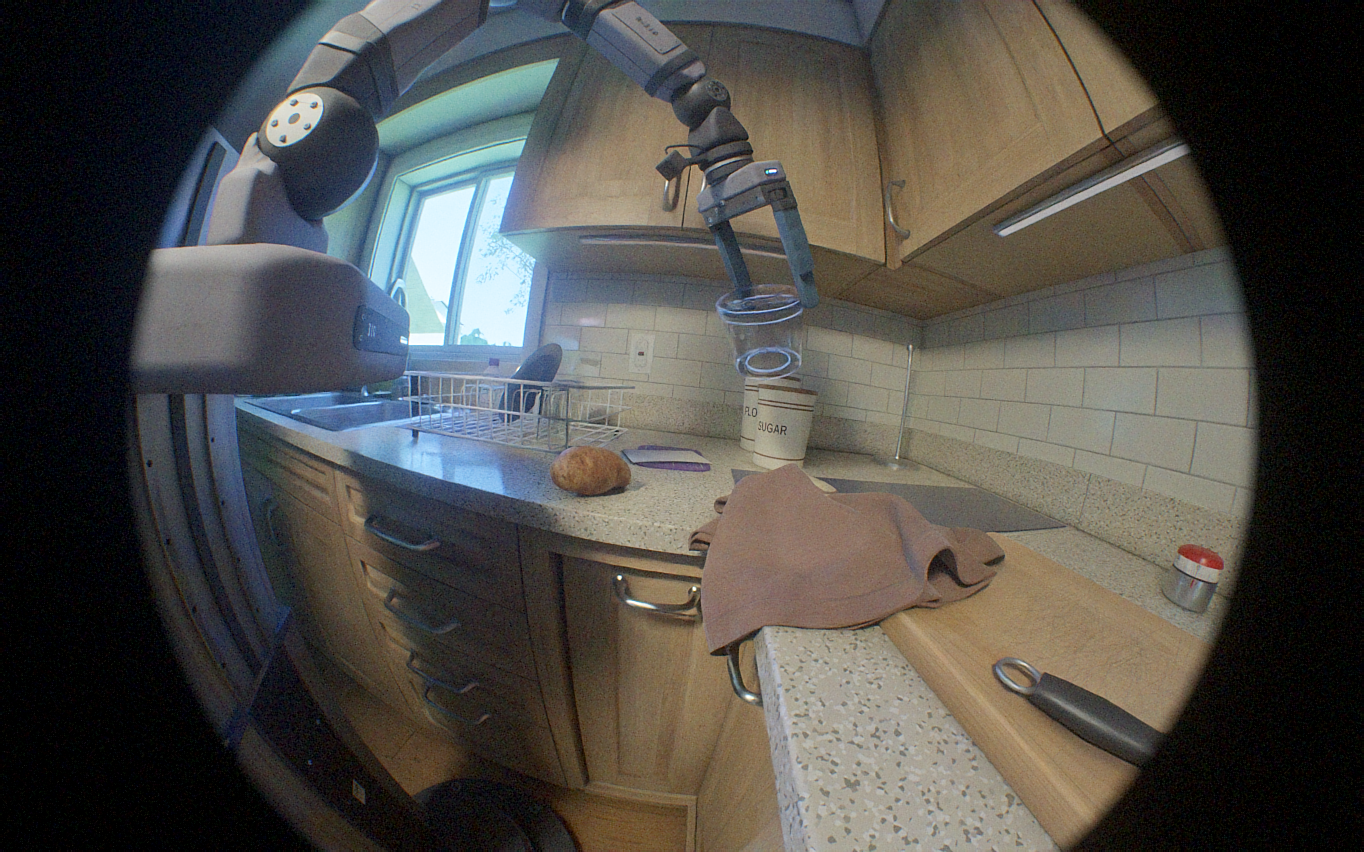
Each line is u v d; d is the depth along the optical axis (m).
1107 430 0.266
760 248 0.630
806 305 0.349
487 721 0.432
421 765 0.393
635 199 0.582
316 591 0.429
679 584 0.377
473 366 0.960
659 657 0.395
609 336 0.936
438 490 0.334
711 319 0.918
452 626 0.375
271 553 0.442
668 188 0.540
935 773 0.064
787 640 0.166
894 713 0.102
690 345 0.930
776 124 0.544
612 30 0.183
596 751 0.438
